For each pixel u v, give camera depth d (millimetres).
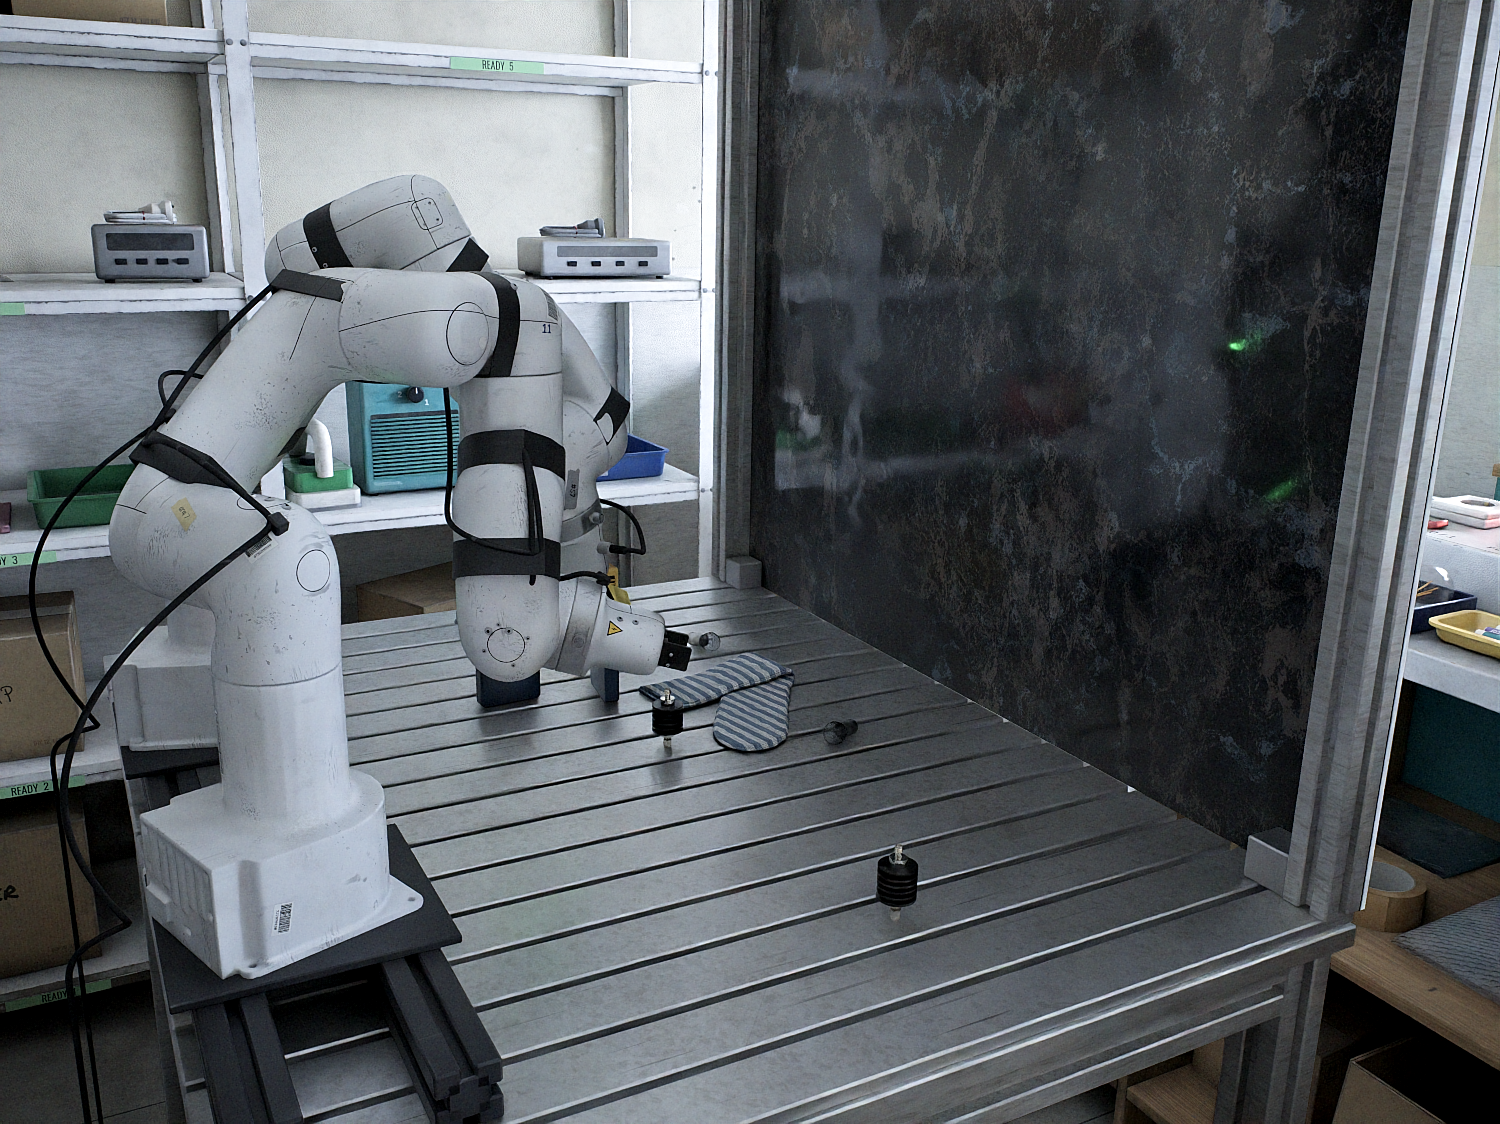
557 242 2245
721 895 1017
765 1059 818
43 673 2021
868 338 1506
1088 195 1171
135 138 2196
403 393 2210
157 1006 1566
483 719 1333
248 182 1928
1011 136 1252
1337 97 942
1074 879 1042
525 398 971
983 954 936
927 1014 866
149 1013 2211
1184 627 1128
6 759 2030
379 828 875
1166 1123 1825
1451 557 1542
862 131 1470
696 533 2881
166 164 2226
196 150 2242
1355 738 945
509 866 1045
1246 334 1036
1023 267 1258
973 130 1301
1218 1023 969
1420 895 1588
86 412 2264
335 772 856
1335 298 962
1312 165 966
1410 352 871
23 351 2197
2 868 2052
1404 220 870
